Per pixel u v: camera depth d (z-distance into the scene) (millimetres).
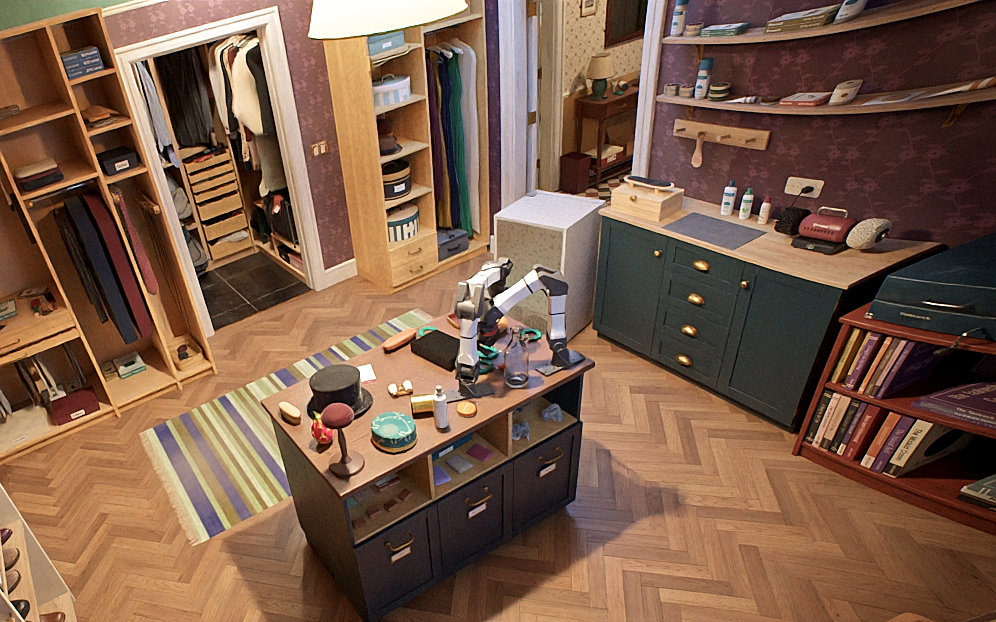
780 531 2684
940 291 2343
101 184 3681
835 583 2473
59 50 3731
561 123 5721
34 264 4224
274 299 5380
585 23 5373
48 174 3536
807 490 2824
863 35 2660
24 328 3801
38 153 3934
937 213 2684
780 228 2895
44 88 3787
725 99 3040
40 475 4019
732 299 3052
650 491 3001
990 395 2497
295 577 3000
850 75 2713
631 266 3549
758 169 3111
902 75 2622
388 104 4337
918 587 2447
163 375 4530
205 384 4507
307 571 3014
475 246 5238
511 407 2373
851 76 2712
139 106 4064
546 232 3663
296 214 5032
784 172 3015
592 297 4087
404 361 2736
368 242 5046
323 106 4650
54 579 3015
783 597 2454
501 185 4843
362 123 4411
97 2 3712
